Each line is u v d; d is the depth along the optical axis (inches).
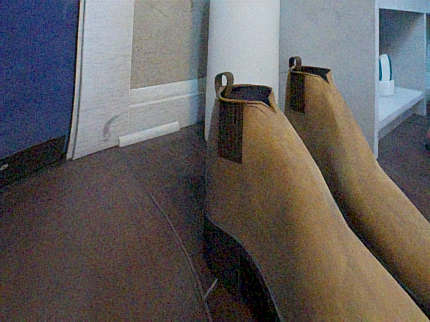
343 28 22.78
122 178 17.32
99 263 12.79
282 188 10.31
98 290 12.07
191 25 27.27
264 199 10.65
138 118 22.81
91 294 12.05
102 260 12.85
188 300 11.25
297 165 10.71
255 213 10.85
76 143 19.59
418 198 16.59
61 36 19.60
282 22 27.82
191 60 27.17
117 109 21.55
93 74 20.43
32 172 18.82
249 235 10.97
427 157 21.09
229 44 21.55
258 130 11.24
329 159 15.49
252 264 10.73
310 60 25.01
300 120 17.61
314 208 10.03
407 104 26.04
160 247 12.81
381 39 34.10
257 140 11.11
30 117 18.52
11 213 16.38
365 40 21.35
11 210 16.57
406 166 19.62
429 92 31.87
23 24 18.23
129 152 20.49
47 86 19.00
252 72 21.37
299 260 9.60
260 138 11.12
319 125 16.42
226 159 11.70
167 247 12.78
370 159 15.23
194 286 11.52
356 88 21.64
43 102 18.87
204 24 28.35
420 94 29.22
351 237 10.68
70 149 19.91
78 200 15.94
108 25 21.32
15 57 18.01
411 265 11.88
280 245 10.10
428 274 11.71
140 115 22.94
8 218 16.15
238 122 11.42
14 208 16.63
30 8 18.47
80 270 12.79
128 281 12.01
